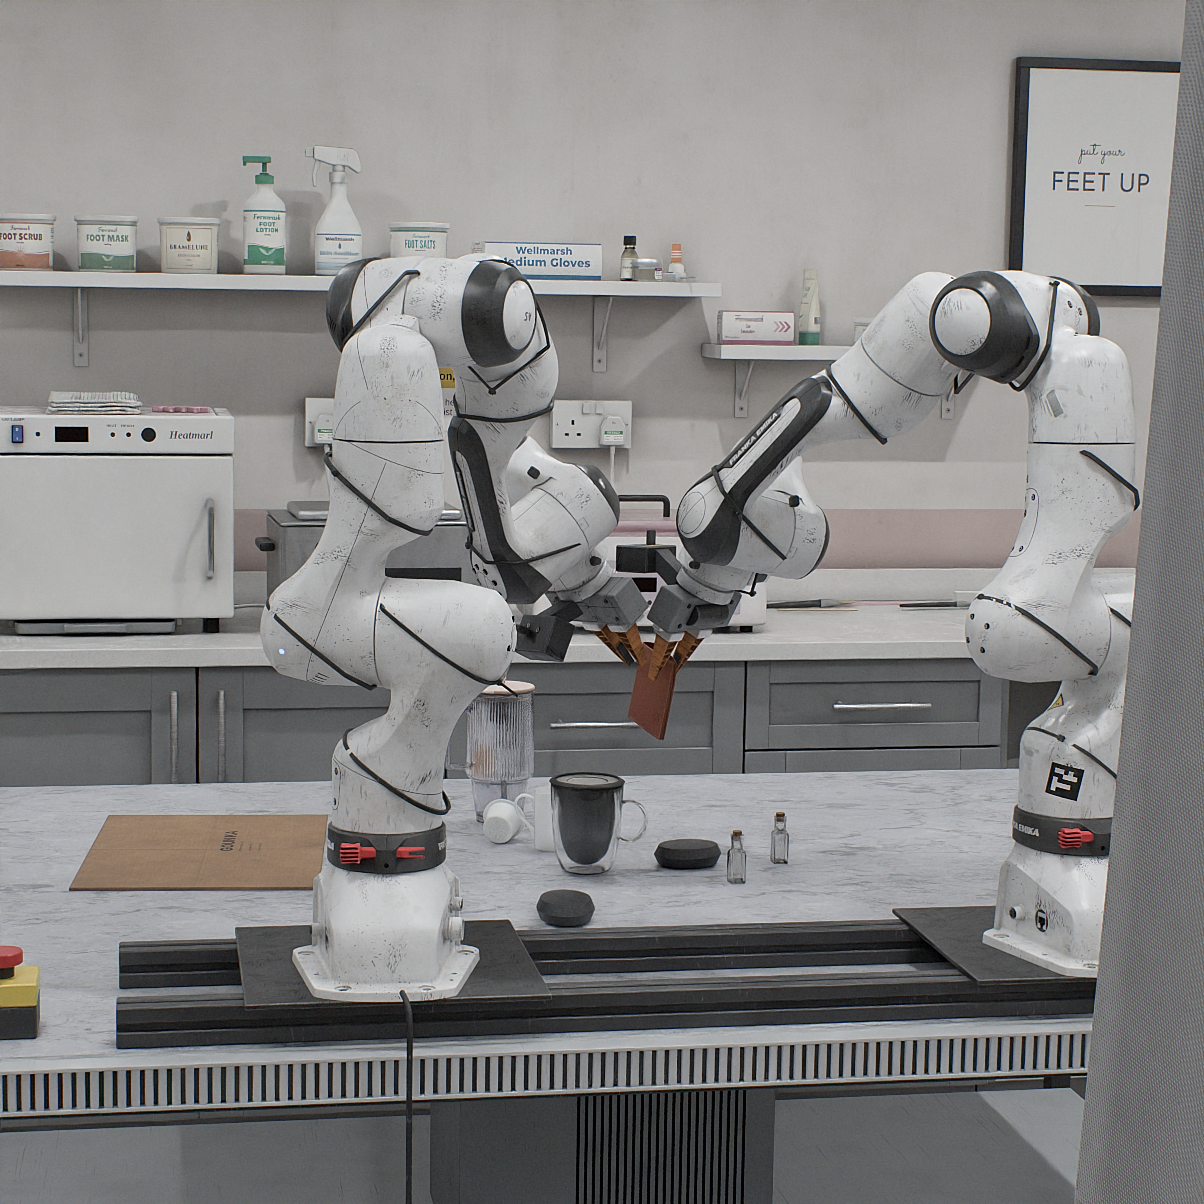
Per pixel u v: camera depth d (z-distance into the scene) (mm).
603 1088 2402
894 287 4676
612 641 2992
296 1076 2348
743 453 2763
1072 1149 3603
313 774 4029
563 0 4497
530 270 4374
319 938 2502
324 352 4496
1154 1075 976
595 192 4551
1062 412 2540
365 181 4472
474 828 3359
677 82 4553
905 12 4615
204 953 2571
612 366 4596
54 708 3932
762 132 4593
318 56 4430
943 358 2671
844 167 4630
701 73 4559
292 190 4451
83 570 4037
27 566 4020
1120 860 1004
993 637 2530
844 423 2712
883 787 3688
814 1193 3409
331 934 2411
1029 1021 2505
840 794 3630
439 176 4495
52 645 3945
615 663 4090
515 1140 3062
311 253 4470
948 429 4729
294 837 3267
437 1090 2377
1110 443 2578
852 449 4699
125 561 4048
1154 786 977
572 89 4520
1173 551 960
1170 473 963
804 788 3671
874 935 2697
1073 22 4676
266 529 4516
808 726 4164
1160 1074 970
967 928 2680
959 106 4656
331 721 4024
